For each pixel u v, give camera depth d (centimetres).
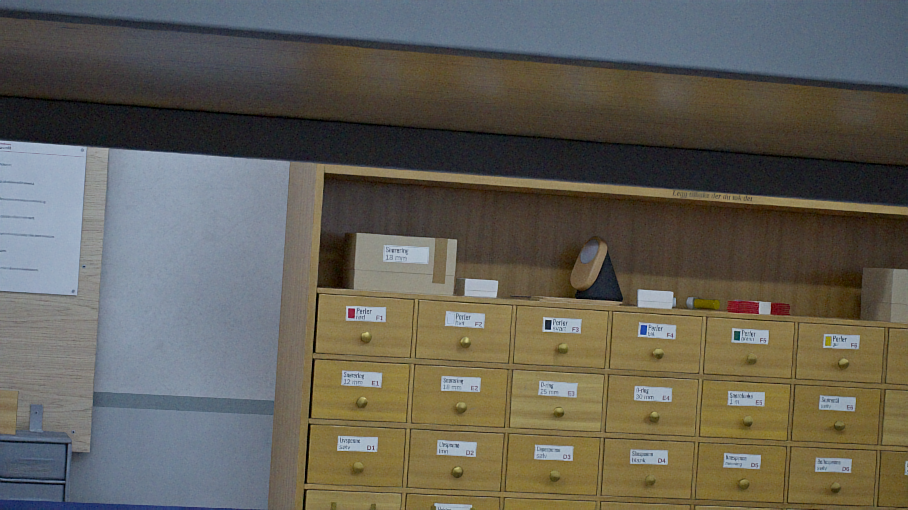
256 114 97.2
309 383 443.4
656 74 65.4
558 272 486.5
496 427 452.1
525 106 81.9
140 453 468.3
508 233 483.9
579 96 75.6
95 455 466.2
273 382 474.4
